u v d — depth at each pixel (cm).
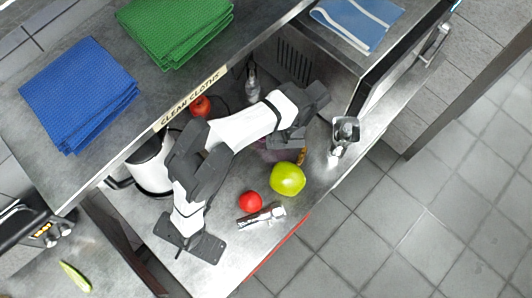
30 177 51.1
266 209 92.8
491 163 195.6
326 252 179.2
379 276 174.7
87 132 50.5
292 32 83.3
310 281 174.3
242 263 91.1
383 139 199.5
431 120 156.3
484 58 111.9
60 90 52.7
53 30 58.5
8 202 78.2
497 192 189.4
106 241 85.0
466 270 174.8
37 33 56.4
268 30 60.8
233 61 59.3
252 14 61.5
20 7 25.8
